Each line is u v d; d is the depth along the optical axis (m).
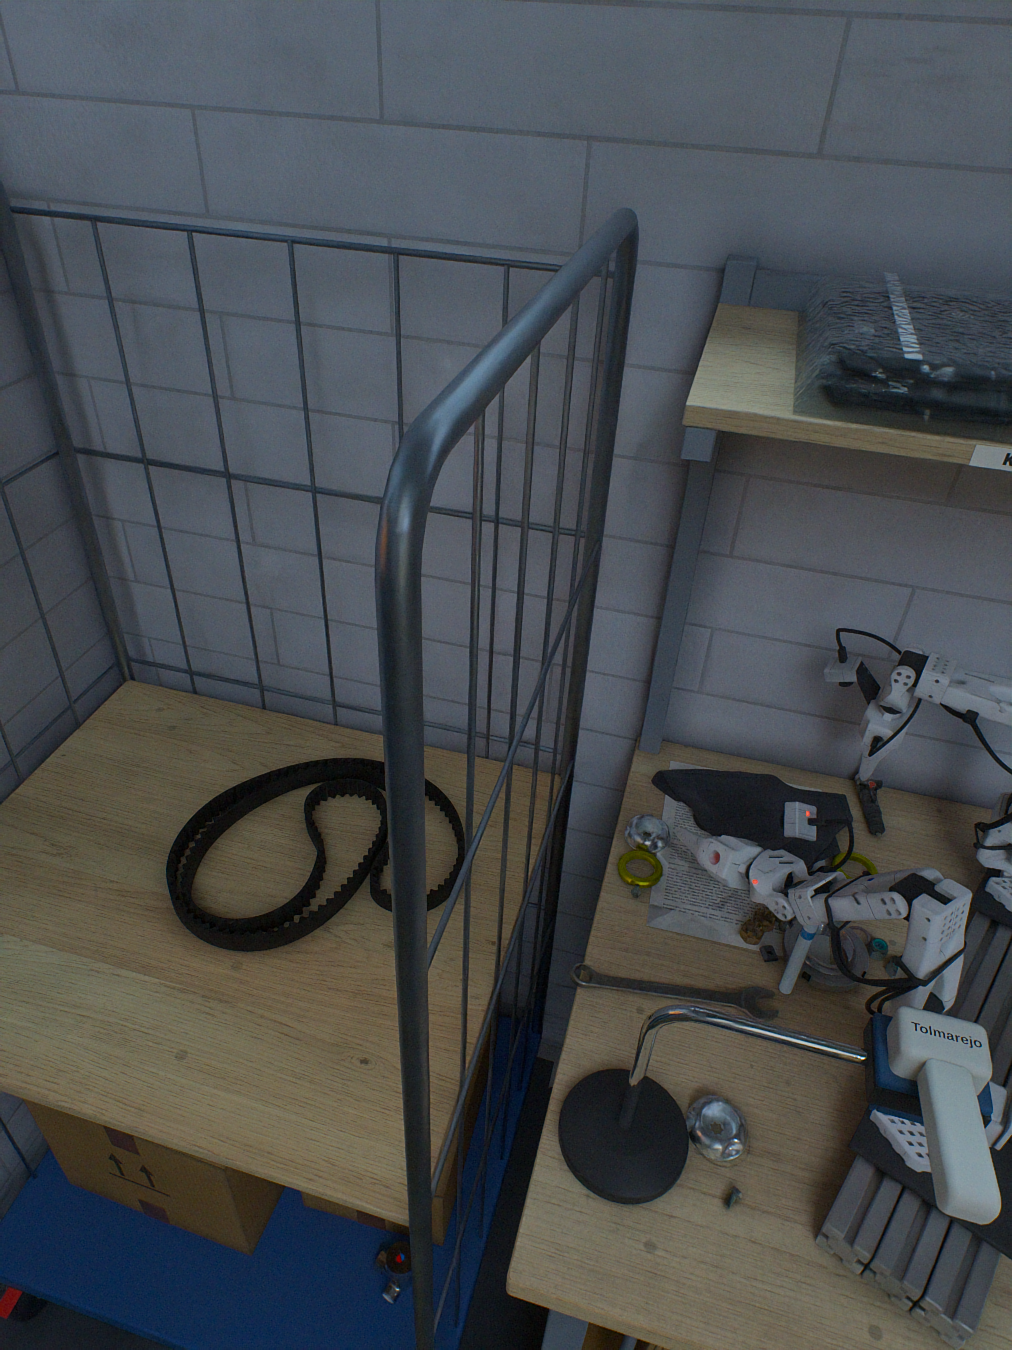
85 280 1.153
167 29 0.954
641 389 1.039
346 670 1.426
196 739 1.358
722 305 0.912
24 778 1.389
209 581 1.396
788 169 0.876
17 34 0.999
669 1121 0.854
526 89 0.897
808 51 0.819
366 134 0.961
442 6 0.876
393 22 0.895
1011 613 1.074
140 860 1.169
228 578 1.382
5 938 1.067
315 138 0.978
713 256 0.938
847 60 0.815
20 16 0.987
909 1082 0.656
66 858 1.167
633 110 0.882
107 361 1.215
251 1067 0.952
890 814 1.217
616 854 1.142
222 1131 0.898
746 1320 0.744
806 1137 0.866
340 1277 1.398
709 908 1.078
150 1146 1.266
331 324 1.099
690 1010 0.715
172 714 1.401
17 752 1.360
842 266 0.911
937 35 0.788
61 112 1.037
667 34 0.840
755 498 1.077
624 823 1.185
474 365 0.466
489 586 1.260
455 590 1.277
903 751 1.229
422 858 0.519
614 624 1.237
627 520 1.140
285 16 0.917
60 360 1.234
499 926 0.955
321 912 1.083
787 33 0.815
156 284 1.129
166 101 1.000
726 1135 0.861
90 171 1.068
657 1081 0.905
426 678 1.390
